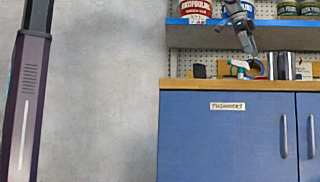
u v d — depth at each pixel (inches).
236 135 77.85
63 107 105.88
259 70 106.43
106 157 102.21
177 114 79.18
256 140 77.51
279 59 85.45
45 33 69.21
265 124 78.30
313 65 106.51
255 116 78.76
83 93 106.79
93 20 112.32
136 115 104.95
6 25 112.51
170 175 76.09
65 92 106.95
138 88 106.86
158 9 112.81
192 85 80.42
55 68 108.79
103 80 107.63
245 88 80.05
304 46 105.68
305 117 78.50
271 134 77.76
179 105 79.65
